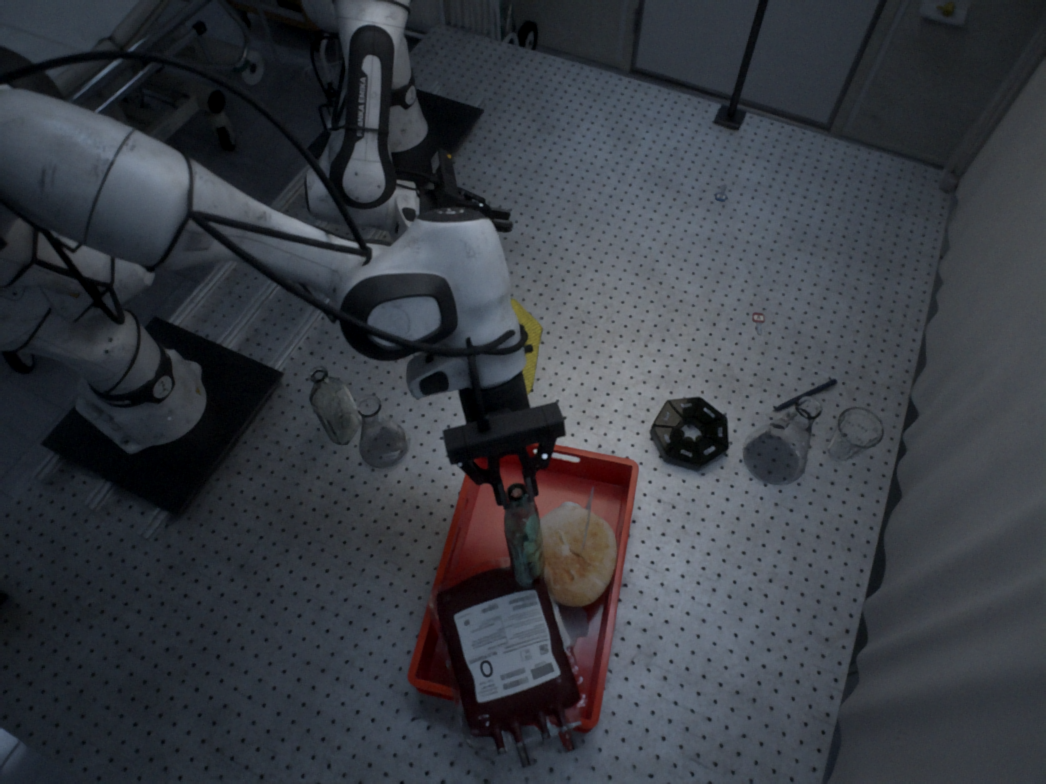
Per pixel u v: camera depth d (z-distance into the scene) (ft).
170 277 8.307
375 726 3.188
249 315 4.292
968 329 3.570
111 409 3.584
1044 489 2.340
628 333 4.297
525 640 2.993
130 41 7.323
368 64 3.162
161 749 3.135
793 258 4.602
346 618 3.434
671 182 4.957
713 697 3.250
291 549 3.610
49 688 3.262
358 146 3.330
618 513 3.700
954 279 4.236
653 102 5.400
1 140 1.729
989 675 2.151
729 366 4.176
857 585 3.537
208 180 2.007
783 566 3.564
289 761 3.114
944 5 7.644
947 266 4.449
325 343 4.260
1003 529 2.424
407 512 3.713
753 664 3.324
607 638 3.132
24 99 1.778
